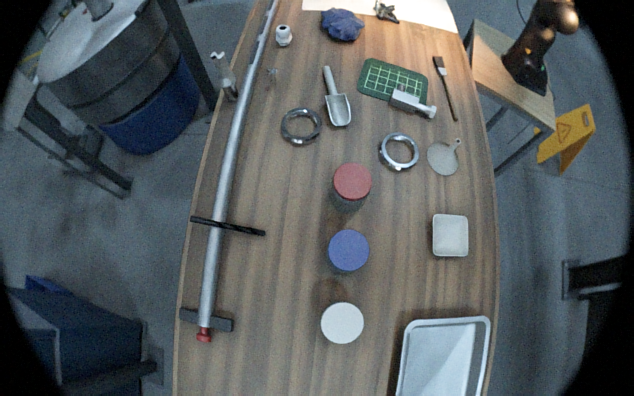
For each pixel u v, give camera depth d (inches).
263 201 22.97
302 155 24.23
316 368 18.80
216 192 22.05
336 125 24.47
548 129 28.26
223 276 21.05
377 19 30.25
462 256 21.37
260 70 27.35
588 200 59.40
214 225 20.64
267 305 20.39
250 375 18.54
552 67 77.43
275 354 19.16
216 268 20.38
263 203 22.92
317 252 21.68
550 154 58.17
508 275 53.92
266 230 22.23
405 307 20.22
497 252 21.36
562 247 55.26
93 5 30.84
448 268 21.09
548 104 28.86
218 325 18.80
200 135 65.27
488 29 33.21
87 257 55.25
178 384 17.94
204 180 23.57
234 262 21.42
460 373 17.98
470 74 27.69
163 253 56.26
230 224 21.28
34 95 36.38
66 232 57.12
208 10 82.17
